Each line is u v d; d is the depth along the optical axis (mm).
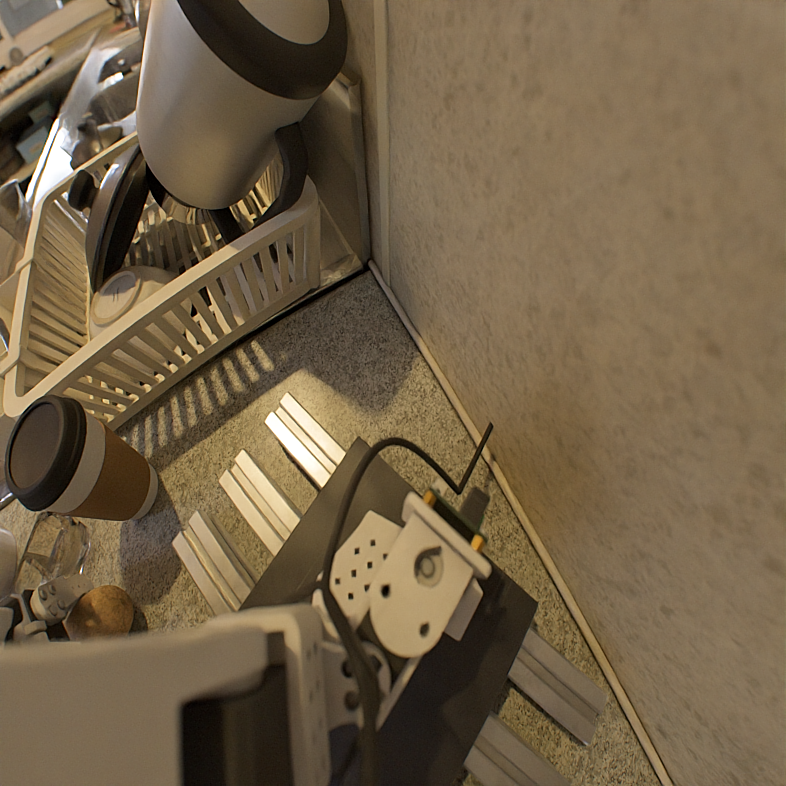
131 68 759
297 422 233
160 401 275
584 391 132
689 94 57
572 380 137
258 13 131
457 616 161
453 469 246
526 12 85
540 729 171
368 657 98
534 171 112
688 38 51
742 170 53
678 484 99
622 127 76
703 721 110
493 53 104
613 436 124
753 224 55
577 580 190
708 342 75
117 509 195
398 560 121
